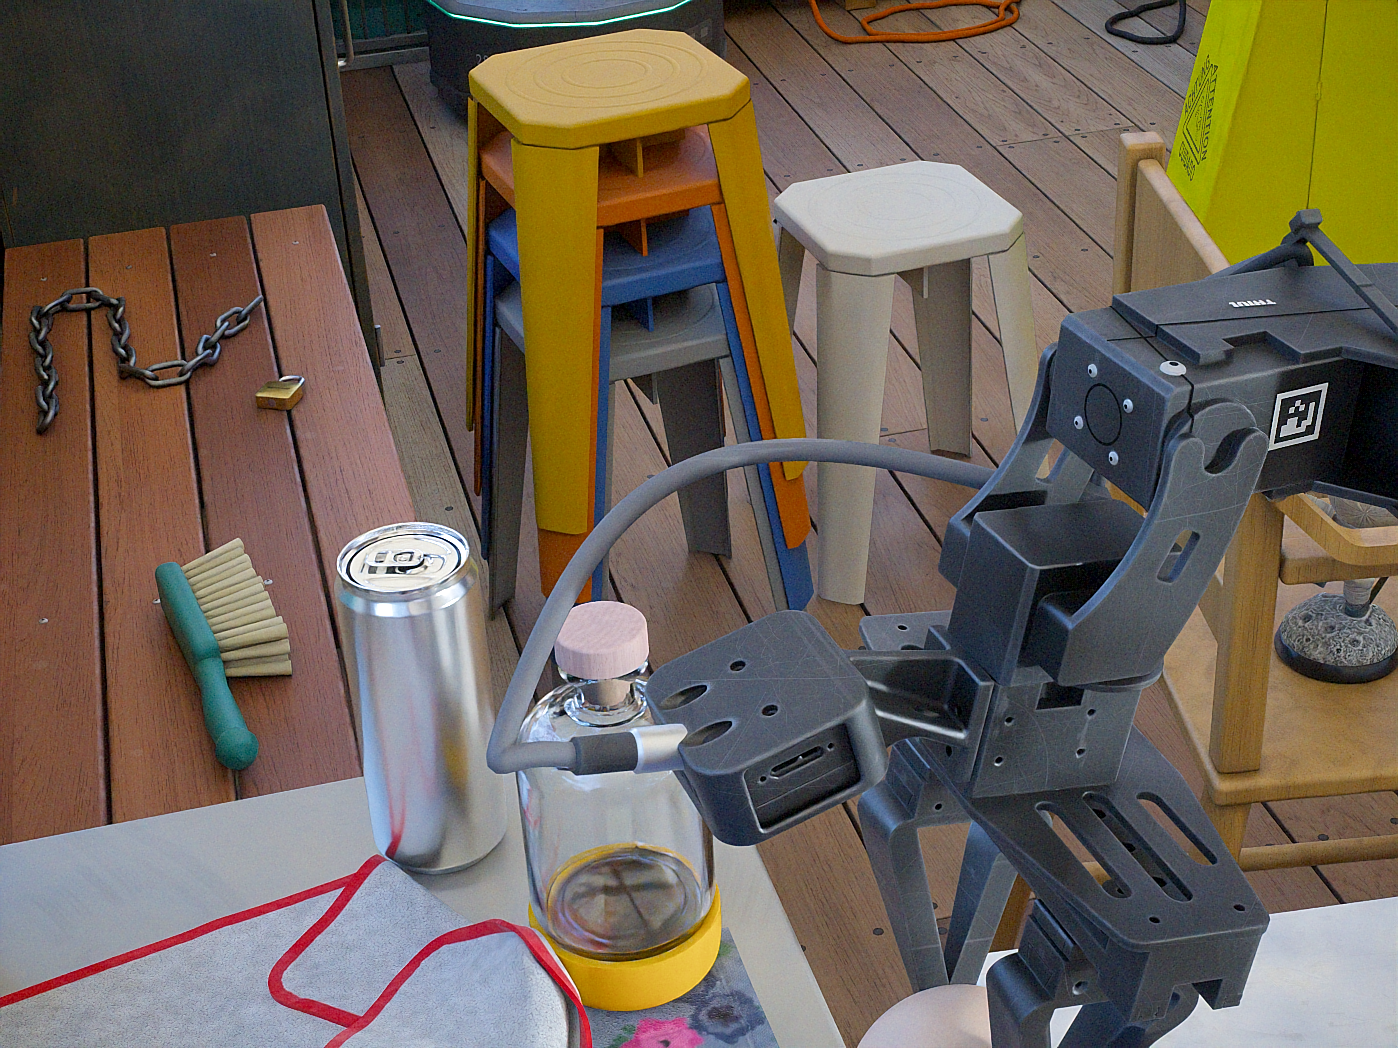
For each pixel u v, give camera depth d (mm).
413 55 4656
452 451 3179
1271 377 516
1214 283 551
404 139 4271
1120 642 529
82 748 1802
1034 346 2739
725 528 2840
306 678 1873
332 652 1906
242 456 2224
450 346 3463
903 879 621
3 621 1976
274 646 1865
